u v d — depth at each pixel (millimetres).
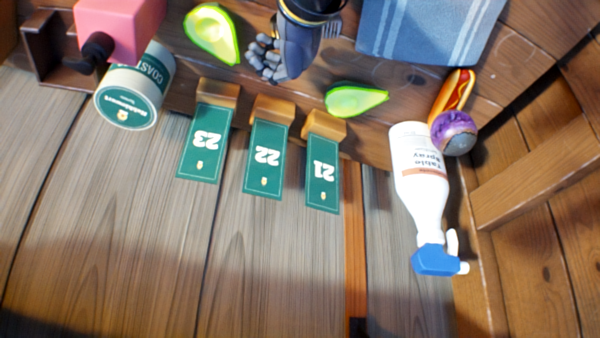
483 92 576
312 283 620
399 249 738
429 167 583
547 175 546
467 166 780
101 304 462
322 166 600
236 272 576
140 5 355
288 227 662
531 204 585
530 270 569
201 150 522
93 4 334
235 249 597
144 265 520
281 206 680
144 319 478
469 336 604
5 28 425
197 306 515
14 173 494
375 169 836
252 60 421
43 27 459
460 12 430
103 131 608
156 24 434
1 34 419
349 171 790
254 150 562
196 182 629
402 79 565
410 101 606
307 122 635
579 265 478
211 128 550
